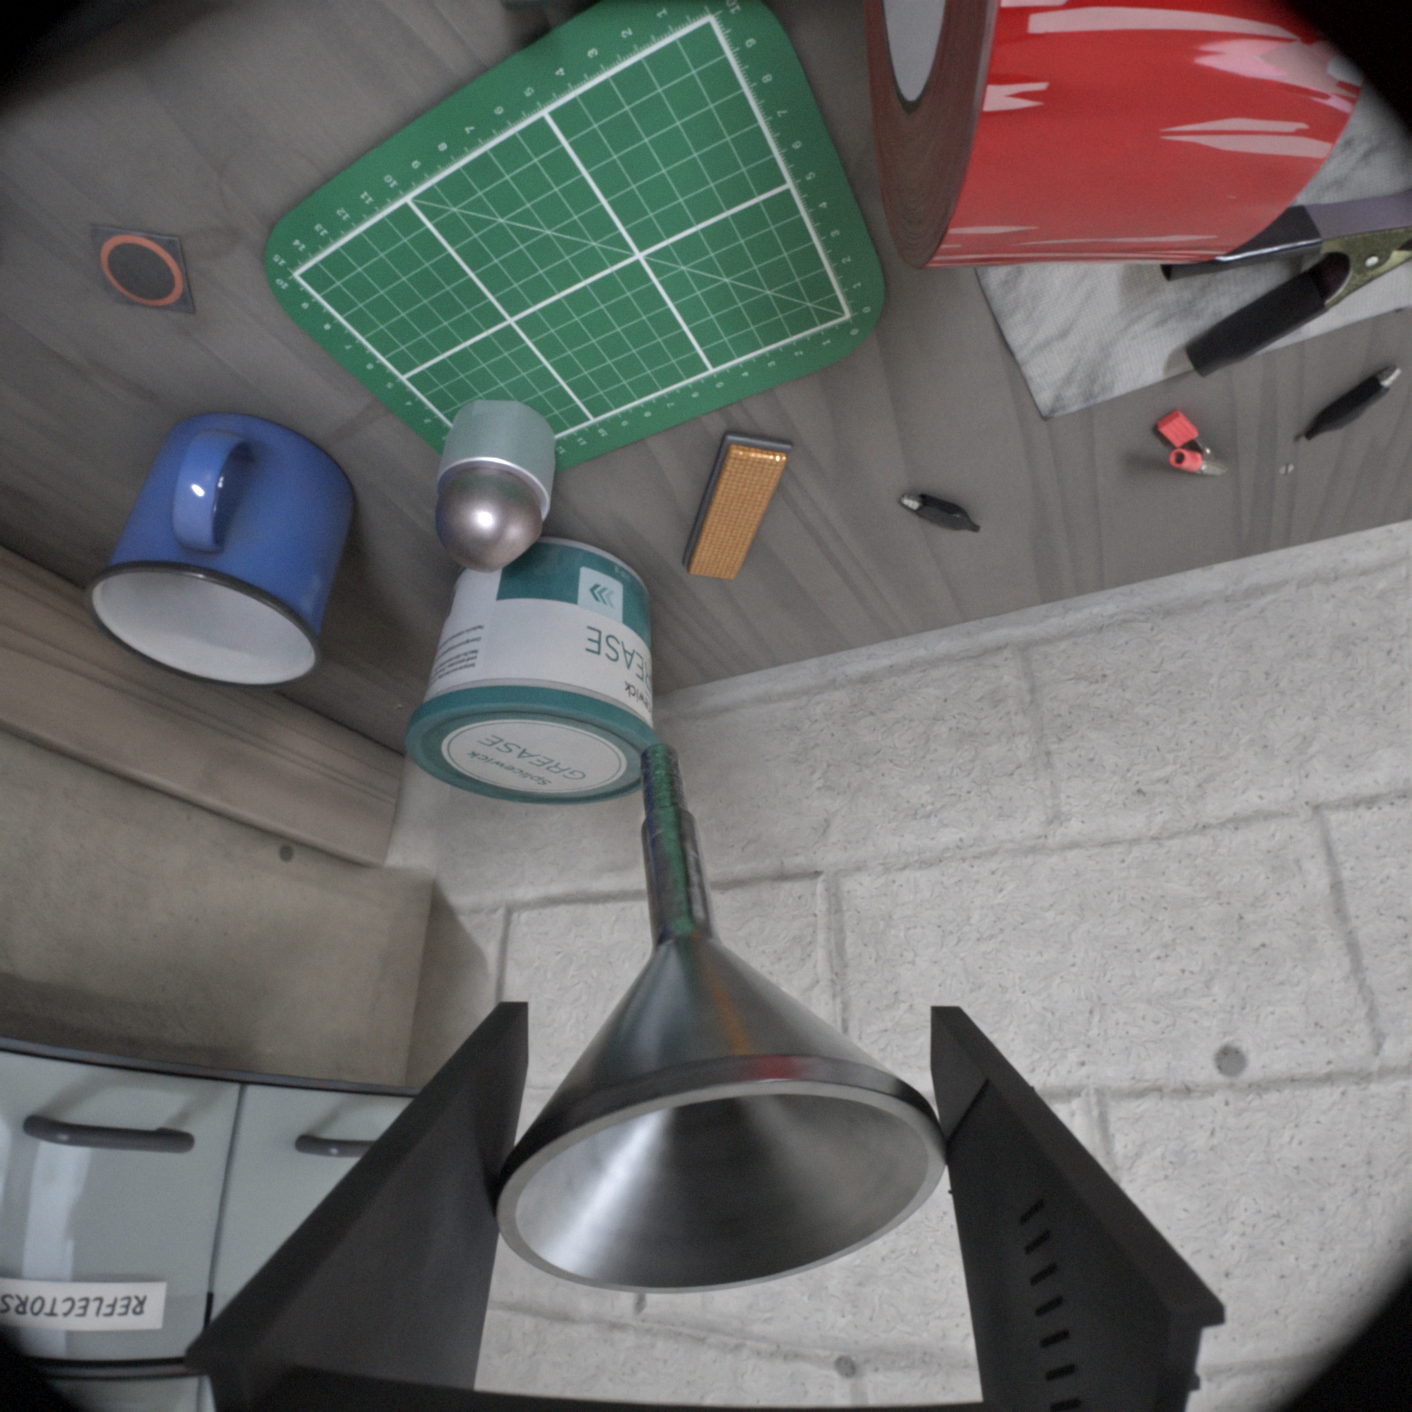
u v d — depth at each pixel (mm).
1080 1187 68
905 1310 360
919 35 142
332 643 456
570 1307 437
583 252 239
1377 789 354
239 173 215
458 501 270
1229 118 85
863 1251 381
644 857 166
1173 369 268
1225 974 357
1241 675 407
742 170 214
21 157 201
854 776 494
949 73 99
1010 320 257
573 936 544
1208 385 274
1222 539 351
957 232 111
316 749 528
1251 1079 333
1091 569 376
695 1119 130
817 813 495
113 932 408
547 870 579
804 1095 121
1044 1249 73
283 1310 51
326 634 447
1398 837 341
